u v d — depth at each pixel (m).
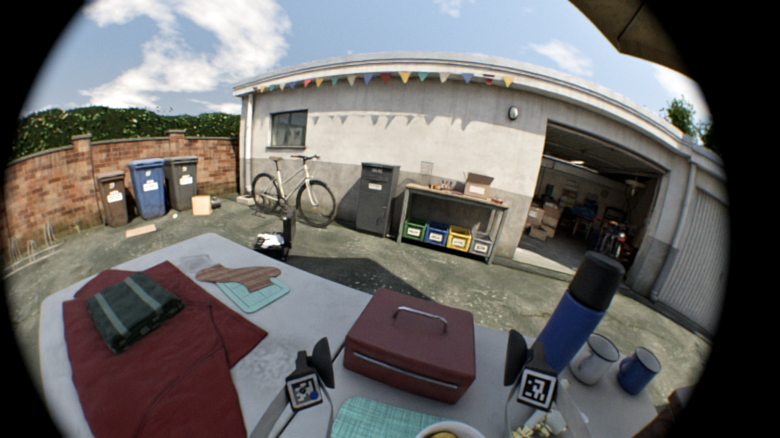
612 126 1.528
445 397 0.250
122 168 2.281
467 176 2.555
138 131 2.586
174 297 0.330
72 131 1.325
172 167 2.714
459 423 0.177
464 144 2.508
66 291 0.235
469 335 0.299
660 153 1.187
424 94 2.488
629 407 0.141
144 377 0.185
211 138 3.868
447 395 0.247
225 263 0.563
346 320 0.426
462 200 2.347
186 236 2.227
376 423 0.224
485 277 2.116
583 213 4.089
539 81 1.696
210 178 4.177
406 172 2.939
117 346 0.192
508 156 2.320
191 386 0.209
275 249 1.949
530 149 2.169
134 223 2.340
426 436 0.176
